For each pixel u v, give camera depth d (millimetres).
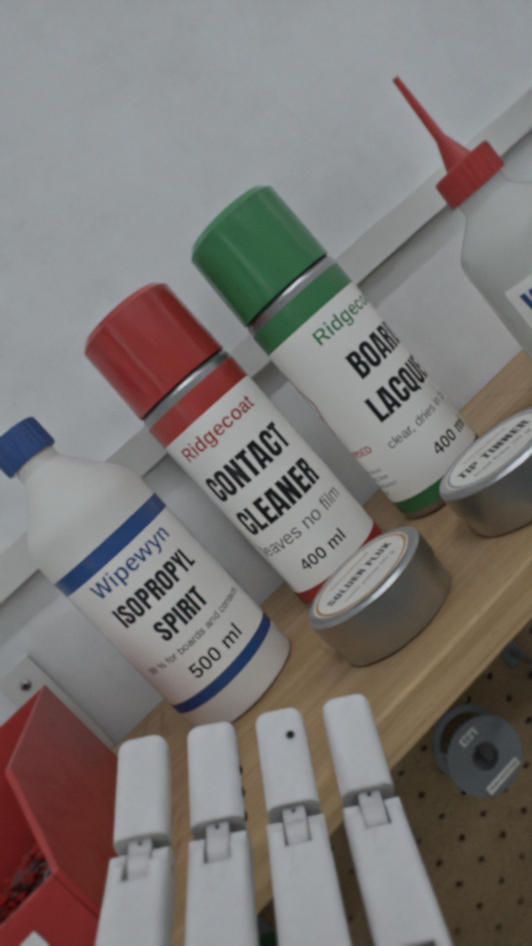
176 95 490
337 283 365
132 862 163
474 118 542
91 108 476
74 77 474
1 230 462
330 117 515
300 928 138
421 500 384
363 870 150
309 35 512
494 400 481
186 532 363
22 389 464
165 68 488
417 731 255
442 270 535
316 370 369
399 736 253
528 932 530
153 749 186
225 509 383
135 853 166
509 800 527
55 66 471
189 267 491
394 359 370
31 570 449
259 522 375
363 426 375
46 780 290
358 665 296
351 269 501
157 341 355
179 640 338
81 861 260
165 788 179
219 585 356
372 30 524
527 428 302
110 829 307
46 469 345
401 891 143
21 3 467
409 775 509
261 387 502
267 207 356
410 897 141
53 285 470
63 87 472
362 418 373
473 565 297
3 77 463
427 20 534
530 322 334
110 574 331
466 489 297
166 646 338
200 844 165
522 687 531
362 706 190
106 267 478
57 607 468
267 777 177
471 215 337
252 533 382
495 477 284
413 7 532
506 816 527
